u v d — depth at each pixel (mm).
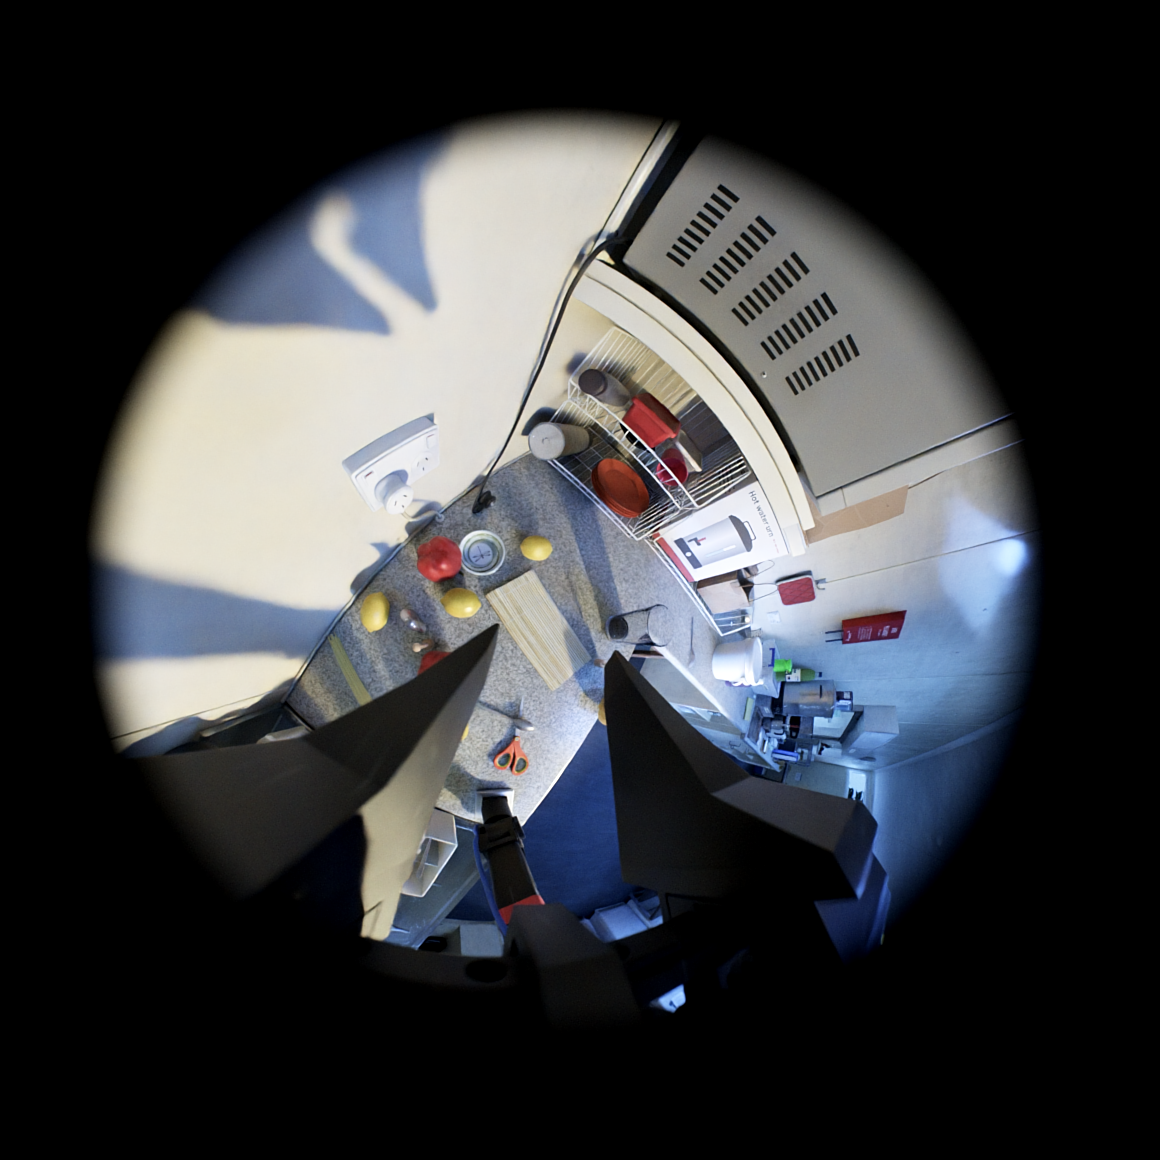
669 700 1210
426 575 301
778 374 81
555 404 382
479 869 102
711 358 106
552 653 420
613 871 962
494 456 396
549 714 391
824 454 99
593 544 544
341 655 228
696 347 104
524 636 399
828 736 1091
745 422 146
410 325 63
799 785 1871
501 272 58
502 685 365
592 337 215
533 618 418
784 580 650
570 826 1013
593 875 880
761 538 410
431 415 170
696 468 437
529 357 191
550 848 877
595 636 485
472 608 333
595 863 943
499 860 125
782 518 194
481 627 375
